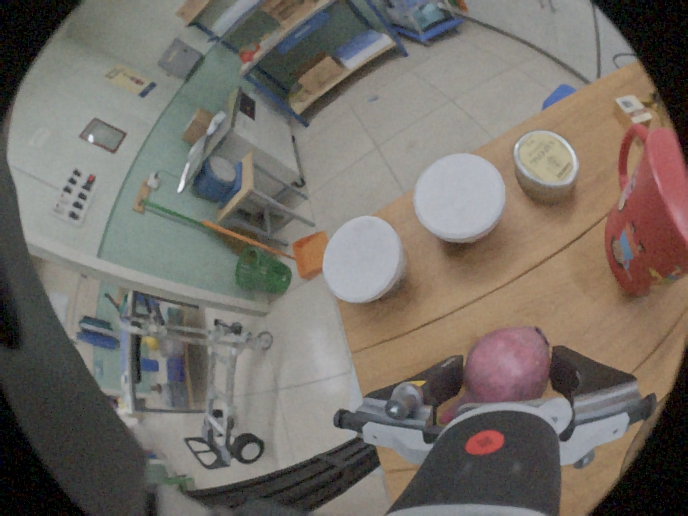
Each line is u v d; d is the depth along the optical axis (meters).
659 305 0.069
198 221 1.422
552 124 0.183
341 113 1.865
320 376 1.284
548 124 0.187
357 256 0.238
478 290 0.209
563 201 0.170
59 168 0.661
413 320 0.240
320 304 1.429
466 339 0.202
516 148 0.183
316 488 0.241
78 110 0.781
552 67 0.810
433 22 1.342
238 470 1.438
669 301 0.057
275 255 1.808
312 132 2.024
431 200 0.206
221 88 2.005
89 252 0.779
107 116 1.028
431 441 0.088
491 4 0.818
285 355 1.479
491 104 1.079
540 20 0.563
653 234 0.053
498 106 1.049
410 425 0.098
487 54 1.144
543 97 0.864
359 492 0.900
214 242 1.553
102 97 0.987
